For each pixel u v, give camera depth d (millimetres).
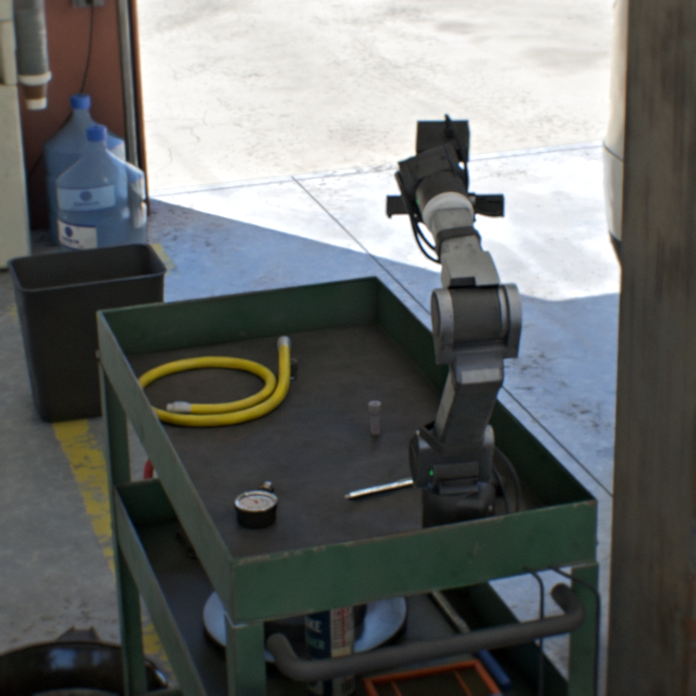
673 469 2943
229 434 2661
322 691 2526
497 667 2597
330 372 2864
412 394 2777
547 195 6543
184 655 2539
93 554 4163
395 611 2728
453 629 2730
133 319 2933
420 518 2405
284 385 2760
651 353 2966
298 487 2498
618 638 3245
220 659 2666
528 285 5702
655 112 2839
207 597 2836
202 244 6140
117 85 6245
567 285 5693
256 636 2186
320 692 2528
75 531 4268
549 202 6468
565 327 5370
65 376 4786
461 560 2238
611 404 4856
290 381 2835
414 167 2210
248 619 2178
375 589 2216
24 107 6177
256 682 2208
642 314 2980
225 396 2788
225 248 6097
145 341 2952
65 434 4766
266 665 2612
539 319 5434
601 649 3734
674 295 2859
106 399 2969
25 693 3595
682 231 2804
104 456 4638
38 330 4713
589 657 2341
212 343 2987
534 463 2454
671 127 2793
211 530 2229
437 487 2279
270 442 2633
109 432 2990
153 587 2724
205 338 2981
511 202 6478
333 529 2383
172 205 6544
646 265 2942
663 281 2890
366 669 2143
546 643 3762
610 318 5428
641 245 2950
